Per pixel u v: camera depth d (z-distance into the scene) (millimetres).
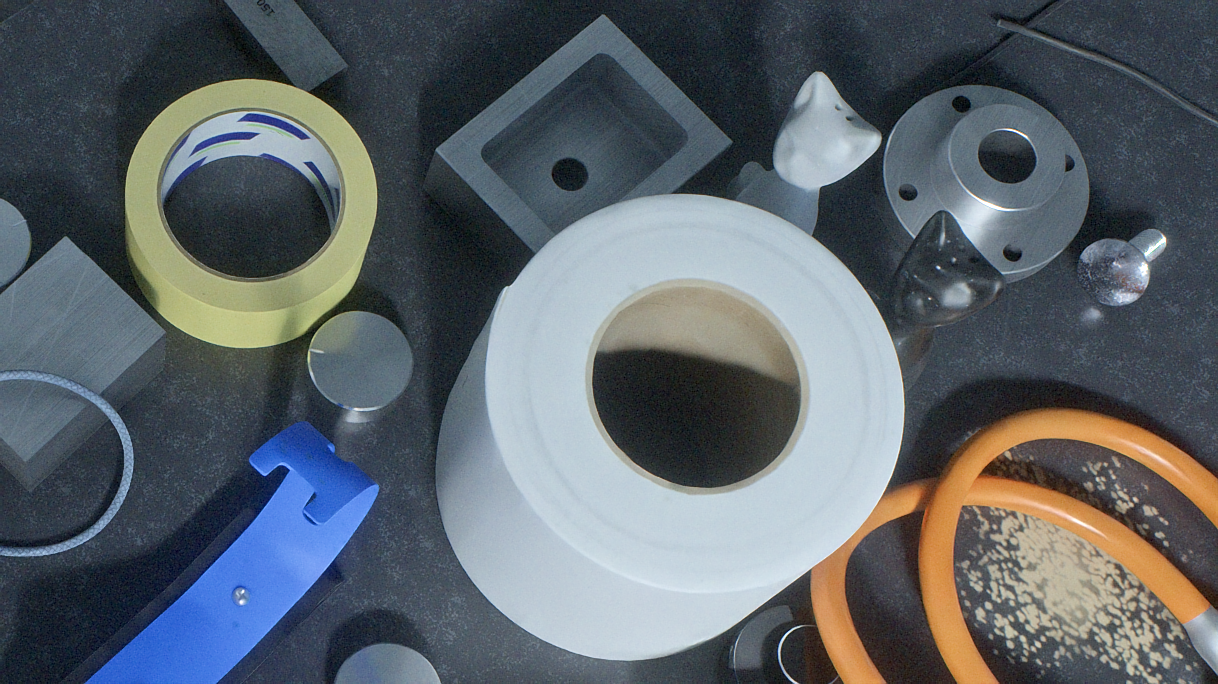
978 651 714
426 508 728
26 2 950
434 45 779
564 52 741
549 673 711
